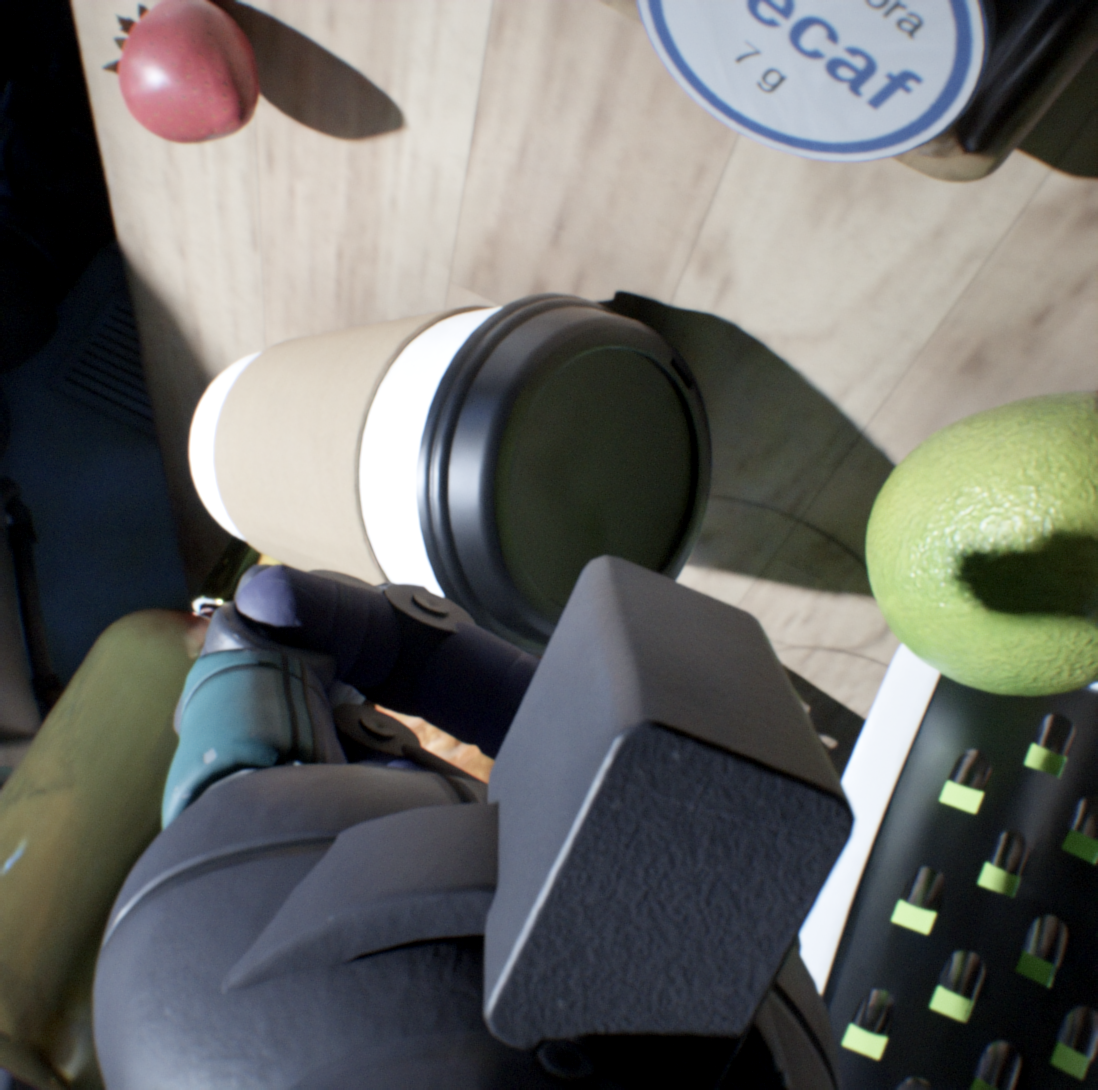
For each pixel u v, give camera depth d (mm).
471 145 262
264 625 150
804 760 83
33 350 538
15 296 506
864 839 293
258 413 300
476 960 93
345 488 272
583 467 266
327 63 260
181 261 340
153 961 98
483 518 250
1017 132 189
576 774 84
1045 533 221
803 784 80
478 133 259
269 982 93
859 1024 282
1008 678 237
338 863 99
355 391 275
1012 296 236
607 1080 81
